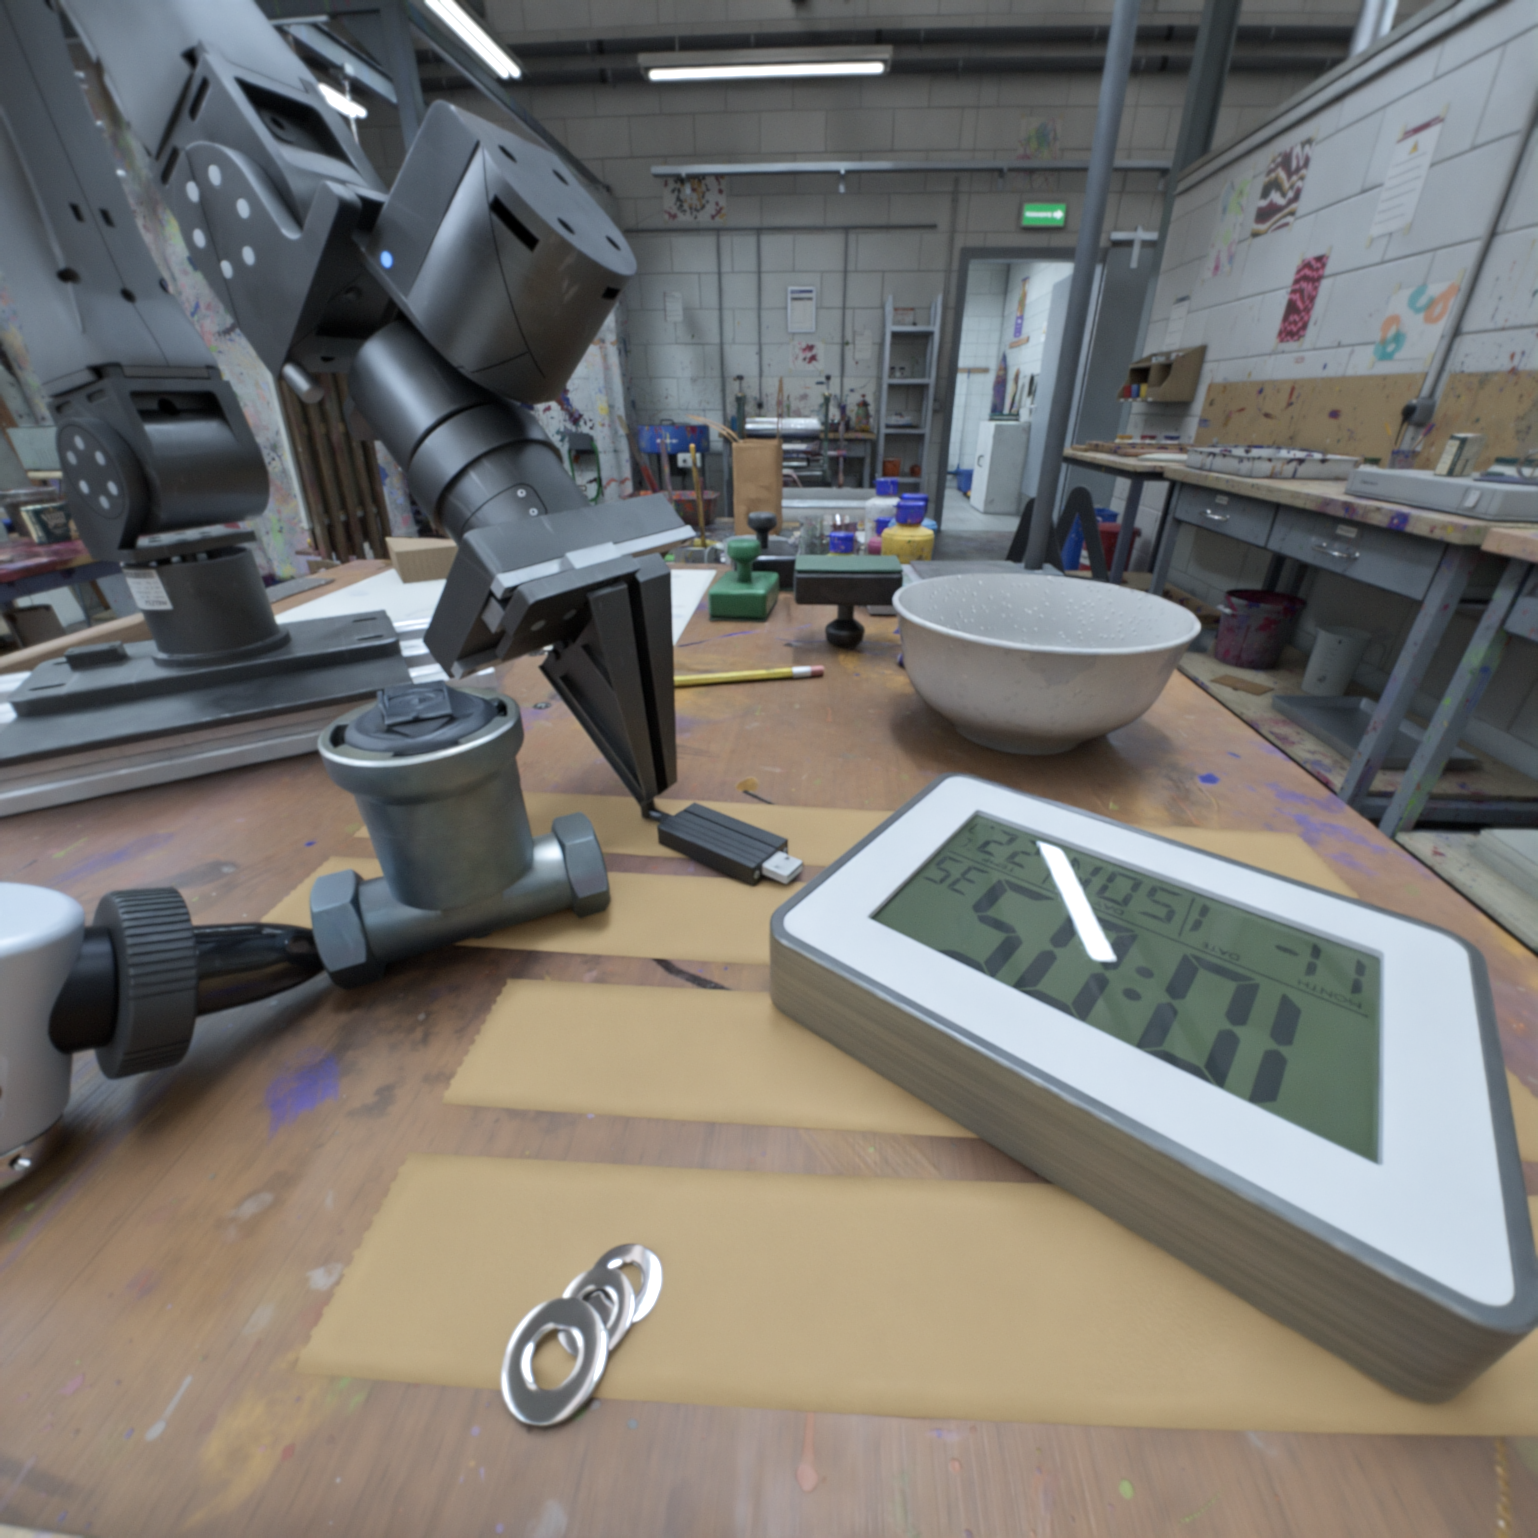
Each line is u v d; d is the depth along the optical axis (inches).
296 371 9.97
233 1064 7.89
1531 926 47.49
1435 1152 5.67
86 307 11.57
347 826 12.44
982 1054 6.62
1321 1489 4.71
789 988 8.26
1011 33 177.95
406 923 8.76
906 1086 7.56
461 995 8.87
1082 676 12.52
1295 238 107.77
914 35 179.67
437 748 7.69
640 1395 5.23
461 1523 4.59
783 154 197.51
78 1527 4.49
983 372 352.65
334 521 122.52
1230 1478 4.78
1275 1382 5.27
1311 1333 5.45
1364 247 93.11
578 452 241.68
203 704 13.89
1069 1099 6.16
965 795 11.02
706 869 11.32
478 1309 5.74
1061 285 238.04
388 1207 6.48
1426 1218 5.20
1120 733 16.05
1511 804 63.83
